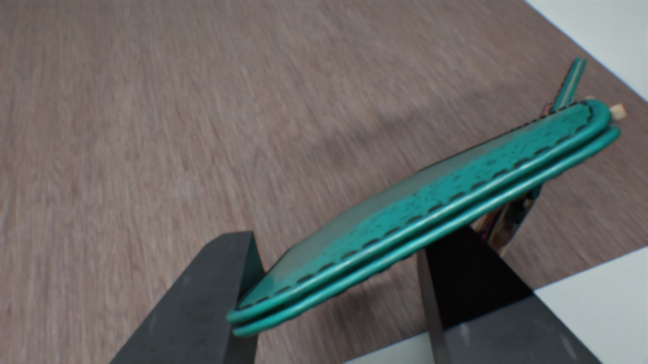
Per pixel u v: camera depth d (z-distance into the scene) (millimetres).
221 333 112
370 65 537
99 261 376
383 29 584
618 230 388
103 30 592
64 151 456
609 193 414
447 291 115
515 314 107
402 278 363
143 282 364
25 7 633
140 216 404
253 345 133
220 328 114
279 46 563
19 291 360
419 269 145
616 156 442
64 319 345
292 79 522
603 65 532
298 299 83
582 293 354
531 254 375
